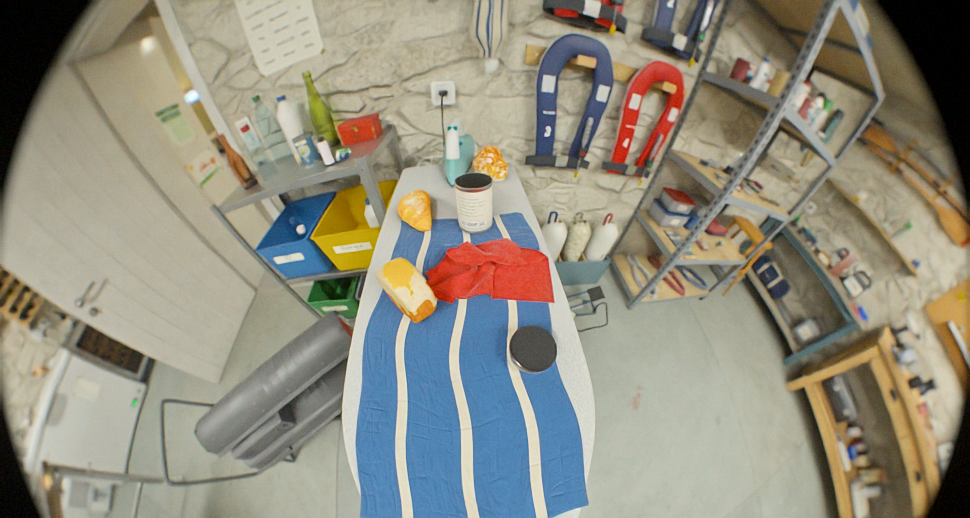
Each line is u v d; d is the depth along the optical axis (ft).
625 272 4.714
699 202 3.154
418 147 2.748
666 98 2.060
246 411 1.878
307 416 2.482
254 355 3.739
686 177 3.178
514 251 1.367
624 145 2.603
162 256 2.009
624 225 4.294
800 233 2.886
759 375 3.374
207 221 3.090
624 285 4.615
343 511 2.381
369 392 0.921
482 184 1.401
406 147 2.718
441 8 1.322
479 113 2.438
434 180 1.973
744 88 1.138
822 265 2.263
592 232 4.448
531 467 0.761
